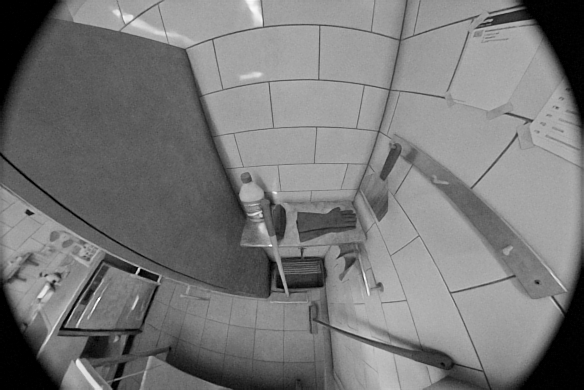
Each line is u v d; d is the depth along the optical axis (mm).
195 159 327
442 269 160
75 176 62
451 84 115
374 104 322
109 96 85
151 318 797
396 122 292
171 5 110
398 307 256
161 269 187
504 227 65
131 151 140
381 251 394
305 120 379
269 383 547
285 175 540
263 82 296
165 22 135
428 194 216
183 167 280
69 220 54
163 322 804
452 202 156
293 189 597
